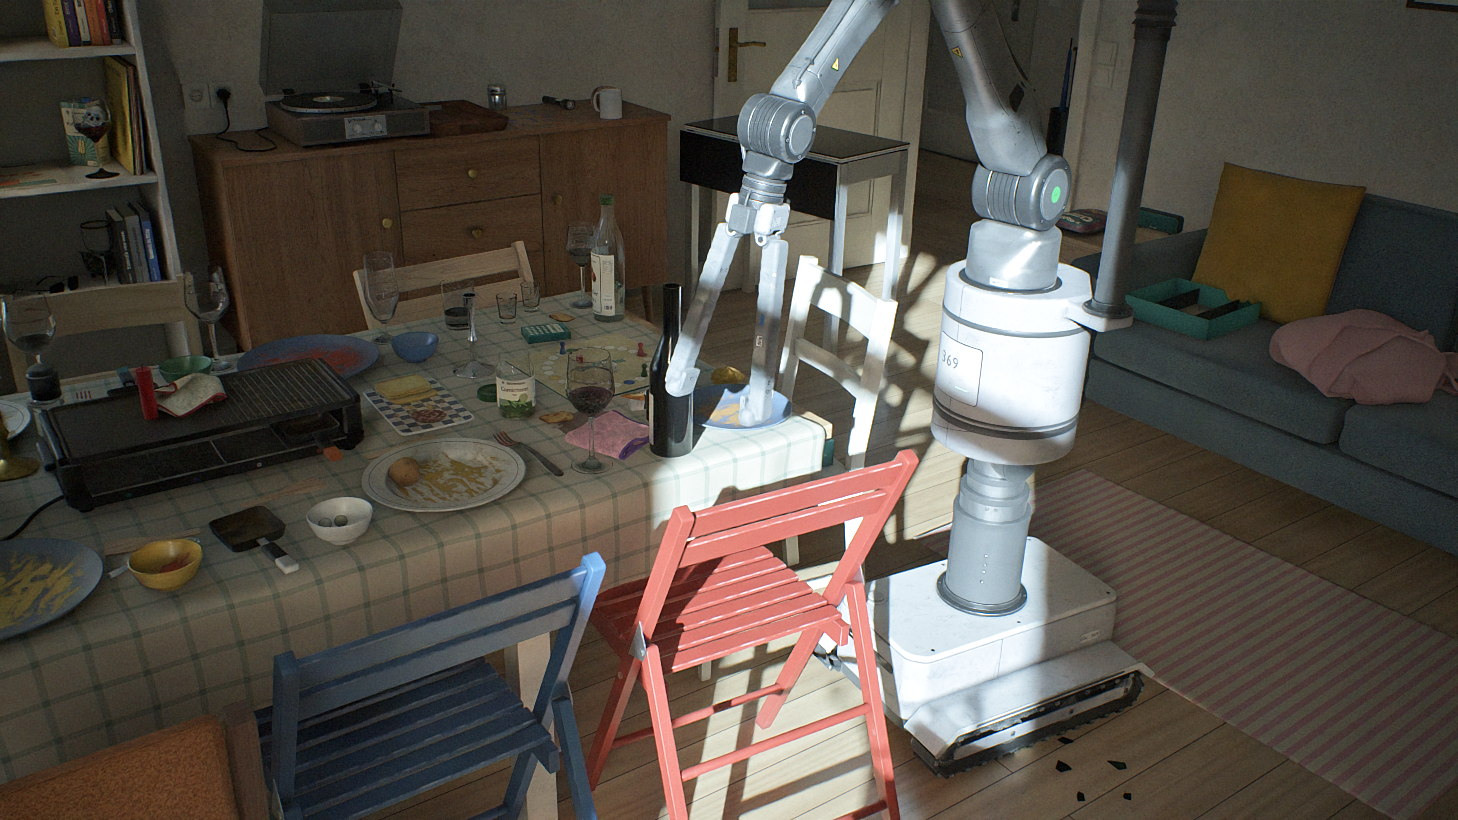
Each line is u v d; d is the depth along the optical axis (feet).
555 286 14.512
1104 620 8.637
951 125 25.629
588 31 15.152
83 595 5.230
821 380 14.255
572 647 5.711
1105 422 13.323
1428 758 8.255
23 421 6.826
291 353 7.976
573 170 14.100
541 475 6.511
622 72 15.629
